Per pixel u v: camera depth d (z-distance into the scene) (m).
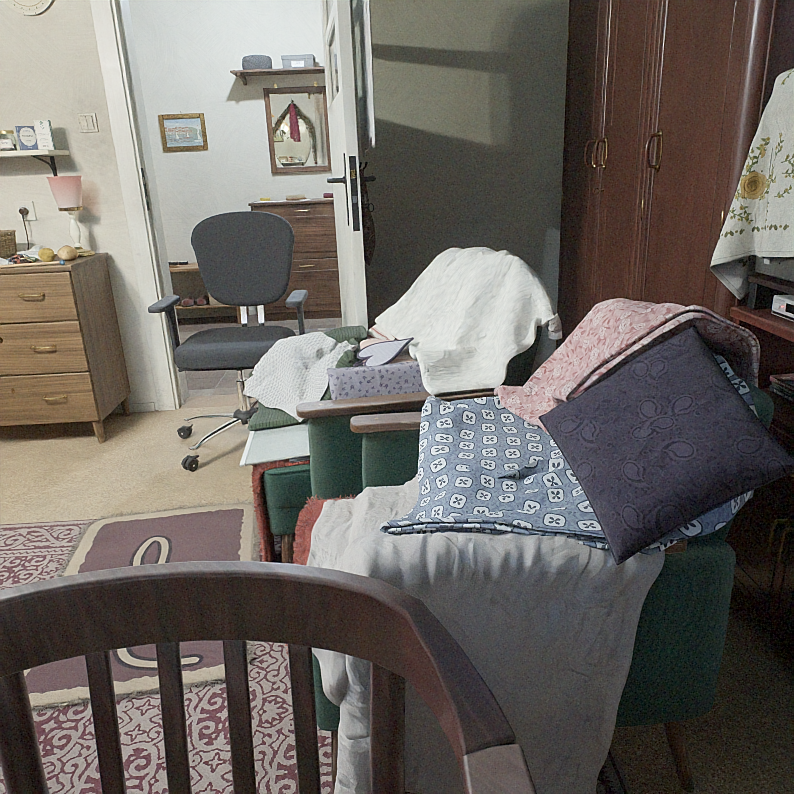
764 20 1.489
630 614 1.017
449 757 1.090
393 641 0.569
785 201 1.379
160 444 2.957
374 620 0.575
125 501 2.455
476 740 0.510
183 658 1.634
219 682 1.556
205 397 3.529
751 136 1.568
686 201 1.854
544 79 2.958
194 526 2.238
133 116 2.947
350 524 1.412
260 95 4.975
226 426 2.790
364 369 1.714
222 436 3.016
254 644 1.664
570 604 1.008
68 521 2.318
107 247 3.112
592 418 1.017
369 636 0.584
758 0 1.484
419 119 2.990
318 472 1.672
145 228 3.078
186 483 2.576
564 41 2.912
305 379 2.058
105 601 0.606
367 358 1.879
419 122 2.994
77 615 0.604
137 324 3.236
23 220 3.016
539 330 1.717
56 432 3.148
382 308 3.264
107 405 3.021
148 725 1.447
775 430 1.463
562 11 2.873
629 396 1.006
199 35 4.827
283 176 5.169
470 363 1.760
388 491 1.476
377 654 0.586
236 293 3.024
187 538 2.167
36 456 2.886
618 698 1.061
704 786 1.261
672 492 0.899
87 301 2.868
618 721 1.134
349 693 0.990
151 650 1.666
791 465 0.877
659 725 1.399
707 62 1.703
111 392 3.075
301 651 0.624
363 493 1.490
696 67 1.760
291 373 2.061
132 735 1.423
